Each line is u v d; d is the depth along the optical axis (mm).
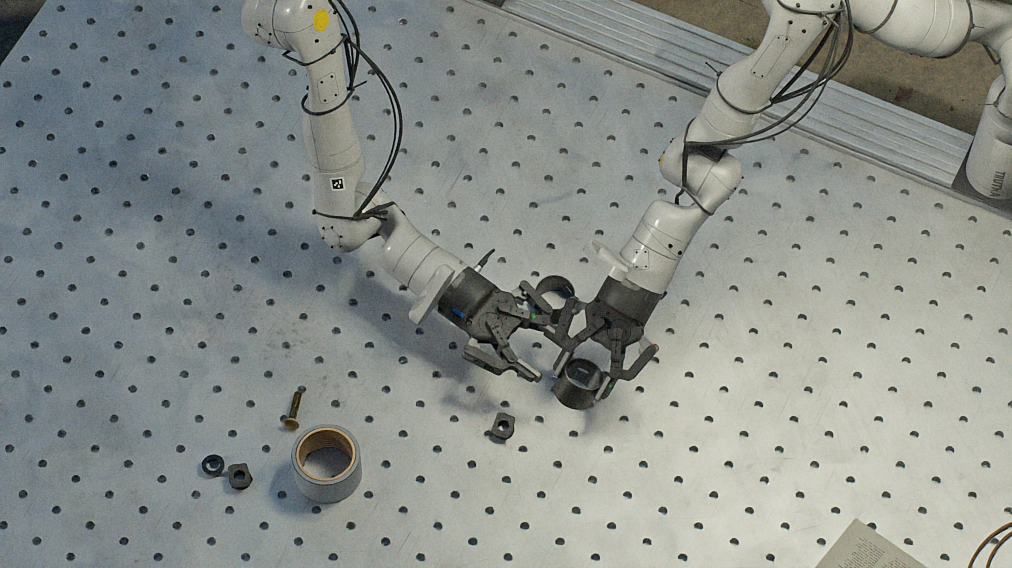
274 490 3457
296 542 3434
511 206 3675
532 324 3491
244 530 3428
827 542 3428
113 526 3429
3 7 4841
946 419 3518
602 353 3562
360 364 3550
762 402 3528
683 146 3334
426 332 3576
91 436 3493
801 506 3453
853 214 3674
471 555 3414
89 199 3675
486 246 3643
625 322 3415
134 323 3578
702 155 3332
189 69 3784
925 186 3698
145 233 3648
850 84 4774
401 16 3833
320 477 3467
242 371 3544
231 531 3428
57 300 3595
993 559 3418
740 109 3265
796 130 3730
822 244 3650
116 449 3484
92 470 3469
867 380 3546
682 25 3793
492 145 3725
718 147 3319
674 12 4849
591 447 3492
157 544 3417
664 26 3792
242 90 3767
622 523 3439
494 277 3619
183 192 3682
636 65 3781
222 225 3656
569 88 3774
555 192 3687
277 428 3502
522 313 3473
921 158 3685
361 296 3602
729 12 4850
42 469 3469
